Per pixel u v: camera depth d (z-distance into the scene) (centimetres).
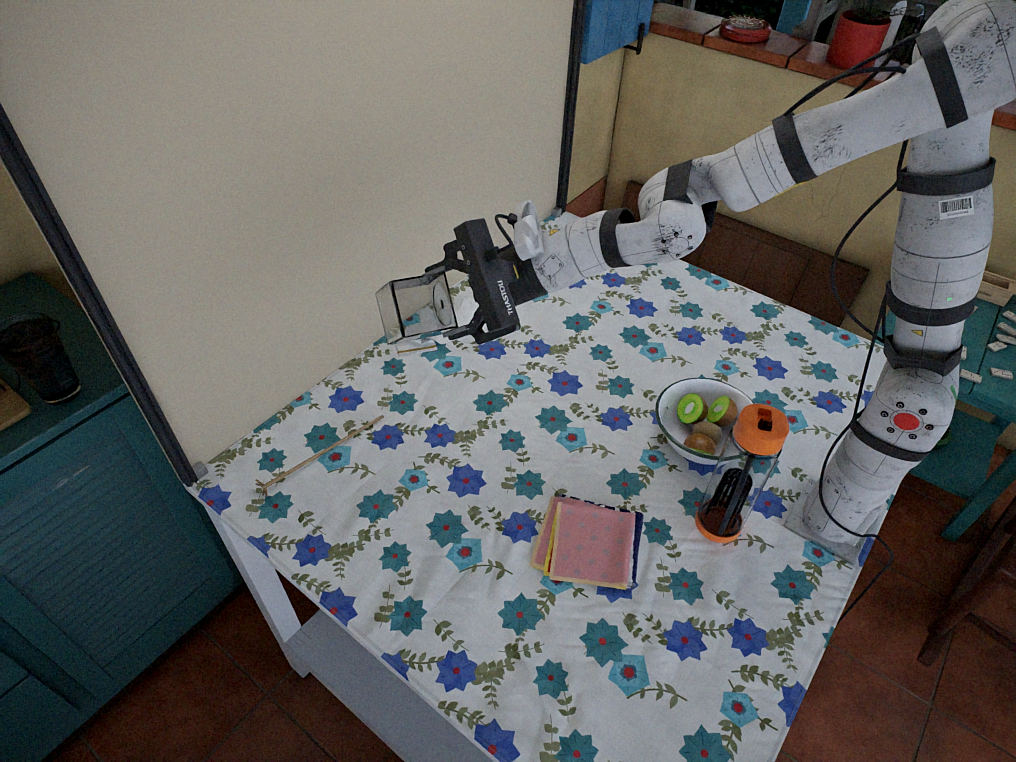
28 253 139.0
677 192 74.4
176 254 91.0
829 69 192.9
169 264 90.9
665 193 75.6
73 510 124.3
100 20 71.1
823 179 212.8
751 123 216.5
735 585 100.7
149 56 76.6
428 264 138.0
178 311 95.4
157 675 168.2
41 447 113.4
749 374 131.9
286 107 94.1
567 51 142.4
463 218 140.4
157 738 158.2
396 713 141.1
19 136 70.1
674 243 75.1
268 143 94.5
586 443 118.9
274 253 104.5
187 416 105.7
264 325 109.8
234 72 85.6
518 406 124.6
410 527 106.2
